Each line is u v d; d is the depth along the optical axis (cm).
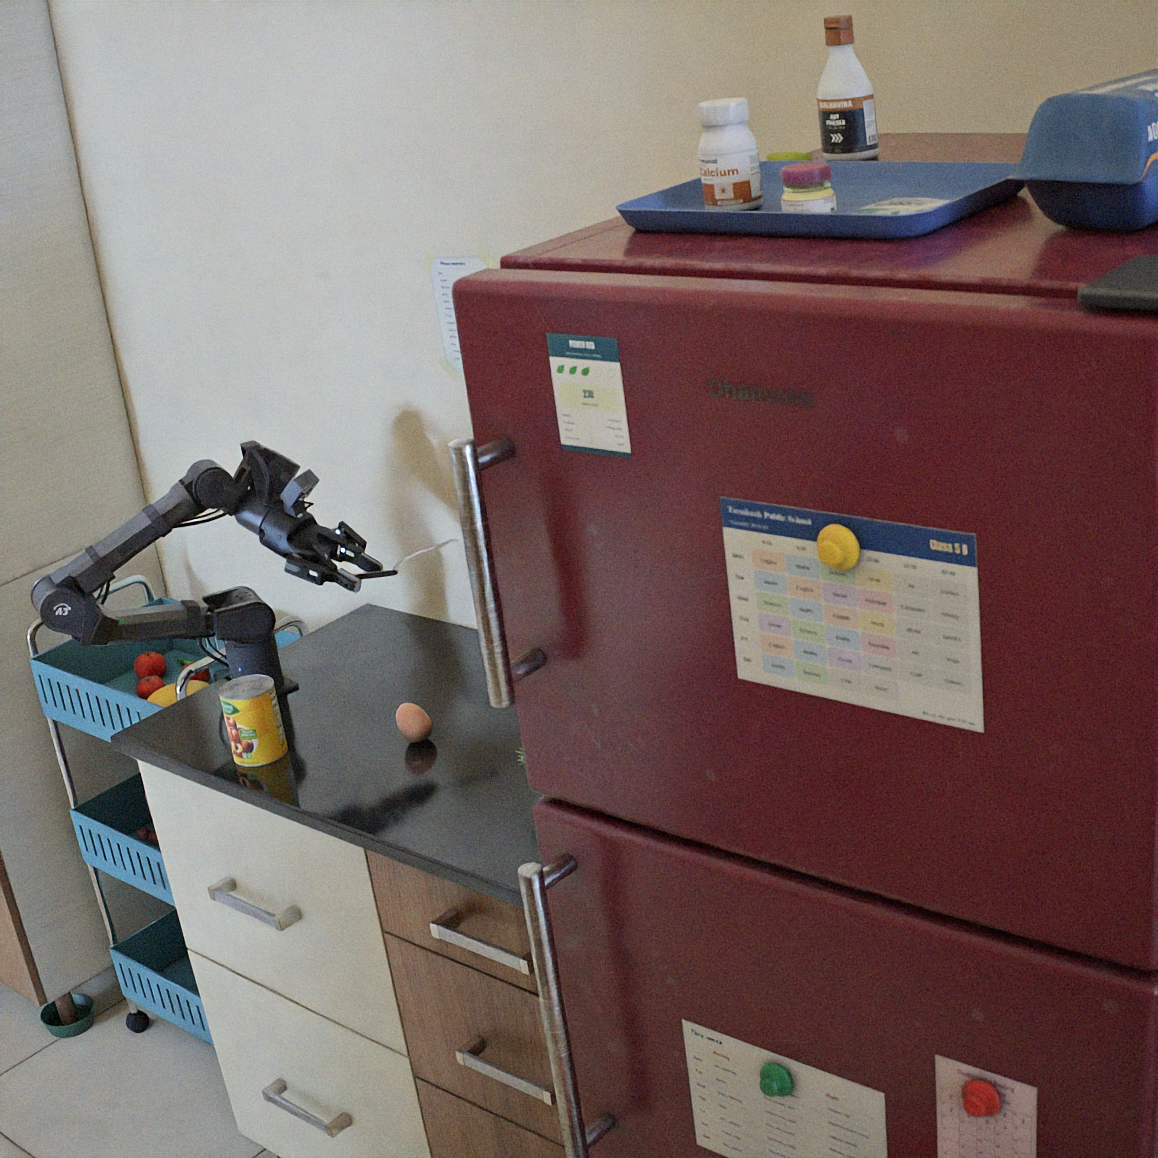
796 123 194.2
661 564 131.7
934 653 117.1
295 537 238.7
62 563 301.7
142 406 304.6
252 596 245.7
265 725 226.4
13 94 281.3
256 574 298.1
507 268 140.8
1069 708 111.2
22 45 281.2
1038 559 109.0
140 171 281.5
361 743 230.2
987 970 123.4
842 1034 135.9
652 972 149.2
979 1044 126.3
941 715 118.4
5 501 291.1
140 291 293.0
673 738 137.3
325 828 211.8
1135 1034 116.1
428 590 267.6
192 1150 280.9
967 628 114.5
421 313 247.1
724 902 139.9
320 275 259.3
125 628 236.7
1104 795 111.5
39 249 289.8
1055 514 107.1
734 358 120.2
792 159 155.6
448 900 204.7
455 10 222.8
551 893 154.9
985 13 173.7
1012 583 111.0
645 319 124.4
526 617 144.1
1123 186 116.4
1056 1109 123.3
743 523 124.7
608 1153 163.5
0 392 287.6
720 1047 146.5
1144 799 109.4
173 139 272.5
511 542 142.2
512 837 201.3
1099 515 104.9
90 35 278.6
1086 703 110.1
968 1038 126.9
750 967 140.5
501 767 218.4
